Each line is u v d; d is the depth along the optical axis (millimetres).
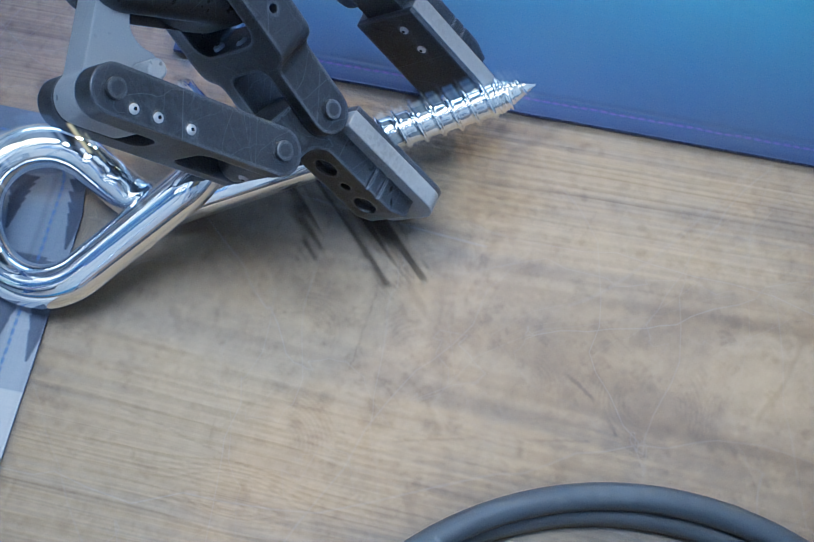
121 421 375
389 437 375
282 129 346
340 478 370
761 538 353
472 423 377
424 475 371
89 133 332
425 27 381
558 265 396
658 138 412
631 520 360
